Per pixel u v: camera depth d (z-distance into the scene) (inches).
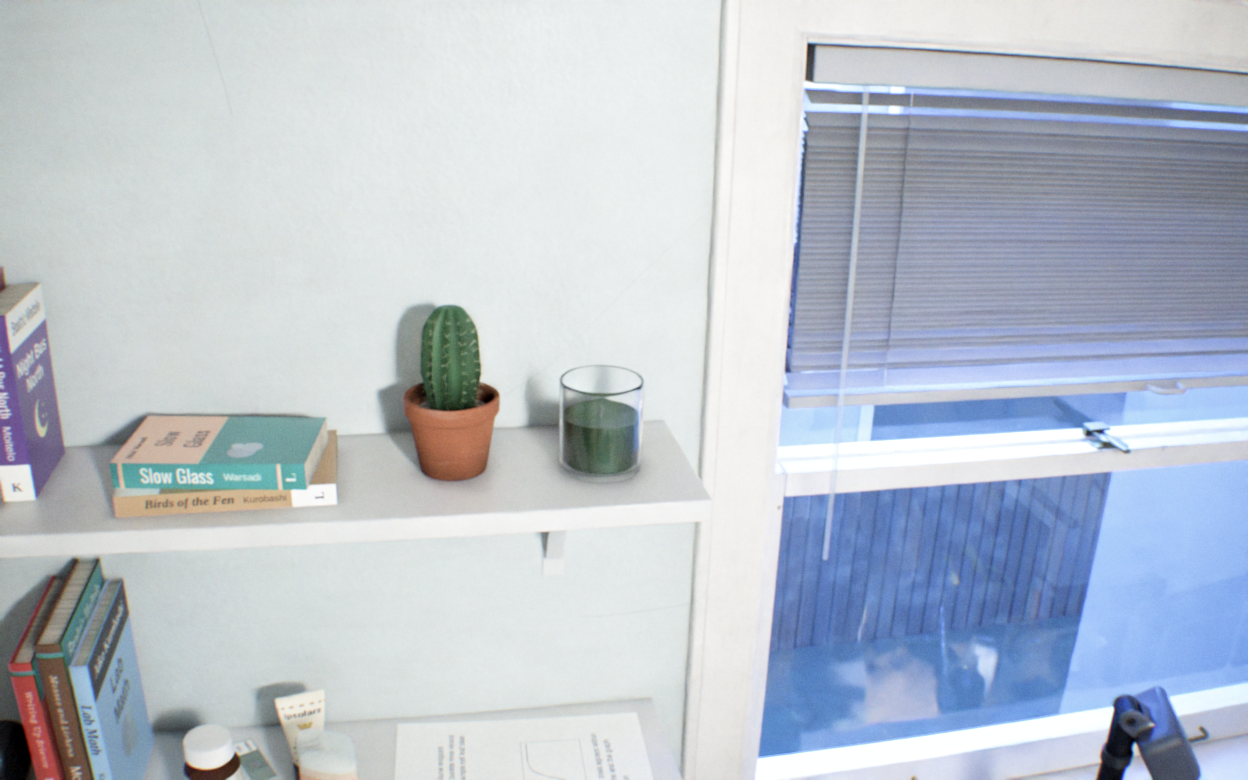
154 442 39.38
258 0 38.95
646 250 45.11
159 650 47.05
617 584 50.21
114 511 37.99
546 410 46.66
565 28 41.47
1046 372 52.55
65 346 41.82
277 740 48.26
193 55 39.15
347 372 44.46
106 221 40.54
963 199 48.36
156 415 43.50
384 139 41.61
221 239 41.67
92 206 40.24
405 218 42.80
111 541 36.68
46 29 37.73
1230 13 45.79
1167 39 45.73
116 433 43.41
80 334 41.78
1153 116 48.79
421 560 47.94
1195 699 67.96
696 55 42.76
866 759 62.93
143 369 42.76
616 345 46.27
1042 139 48.80
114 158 39.82
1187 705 67.35
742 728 53.92
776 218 45.21
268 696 48.85
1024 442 58.83
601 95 42.61
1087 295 51.28
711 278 45.60
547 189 43.49
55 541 36.28
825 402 50.28
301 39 39.74
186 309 42.31
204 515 38.04
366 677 49.44
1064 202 49.27
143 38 38.57
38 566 44.65
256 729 48.90
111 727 41.07
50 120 38.85
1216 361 54.69
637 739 49.47
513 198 43.35
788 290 46.85
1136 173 49.52
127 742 43.16
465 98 41.67
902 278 49.18
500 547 48.45
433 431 40.33
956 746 63.99
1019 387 52.07
